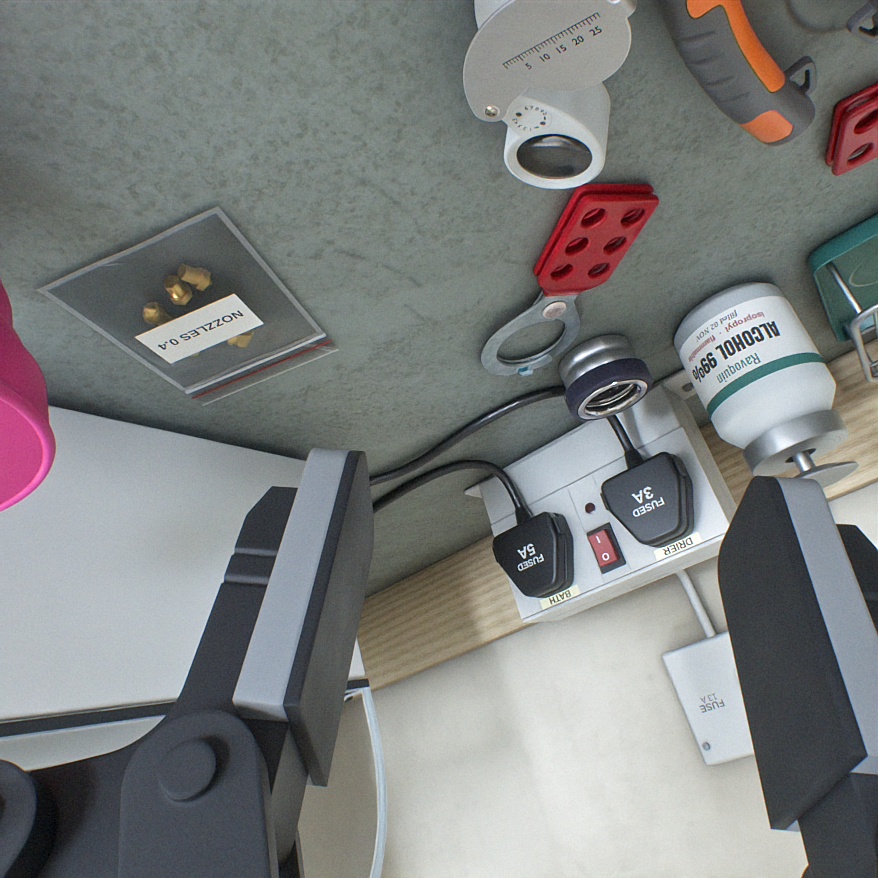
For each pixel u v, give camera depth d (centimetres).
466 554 67.3
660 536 40.9
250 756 6.3
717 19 19.5
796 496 8.6
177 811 6.0
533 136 21.2
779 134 24.3
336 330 31.0
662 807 54.9
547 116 20.0
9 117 18.6
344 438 40.3
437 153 23.7
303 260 26.5
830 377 35.3
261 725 7.0
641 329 38.8
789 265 37.2
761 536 8.8
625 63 22.6
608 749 58.2
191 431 35.0
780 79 22.4
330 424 38.4
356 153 22.8
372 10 18.8
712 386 37.0
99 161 20.4
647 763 56.1
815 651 7.2
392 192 24.7
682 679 54.4
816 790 7.1
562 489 47.9
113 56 17.9
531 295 32.8
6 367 13.9
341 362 33.3
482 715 65.8
